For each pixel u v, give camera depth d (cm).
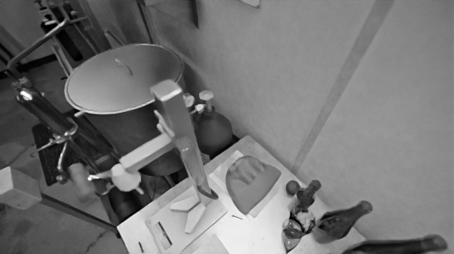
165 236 68.1
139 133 94.9
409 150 44.0
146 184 170.6
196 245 67.5
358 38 40.0
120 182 35.7
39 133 207.7
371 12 36.2
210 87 108.4
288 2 47.6
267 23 55.7
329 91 51.8
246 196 73.6
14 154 192.9
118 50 109.3
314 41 47.7
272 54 60.4
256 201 72.7
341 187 68.2
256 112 85.2
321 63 49.4
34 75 270.6
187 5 77.9
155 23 121.5
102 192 163.1
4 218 156.3
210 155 96.9
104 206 156.1
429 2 30.1
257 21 58.2
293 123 70.0
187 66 118.1
